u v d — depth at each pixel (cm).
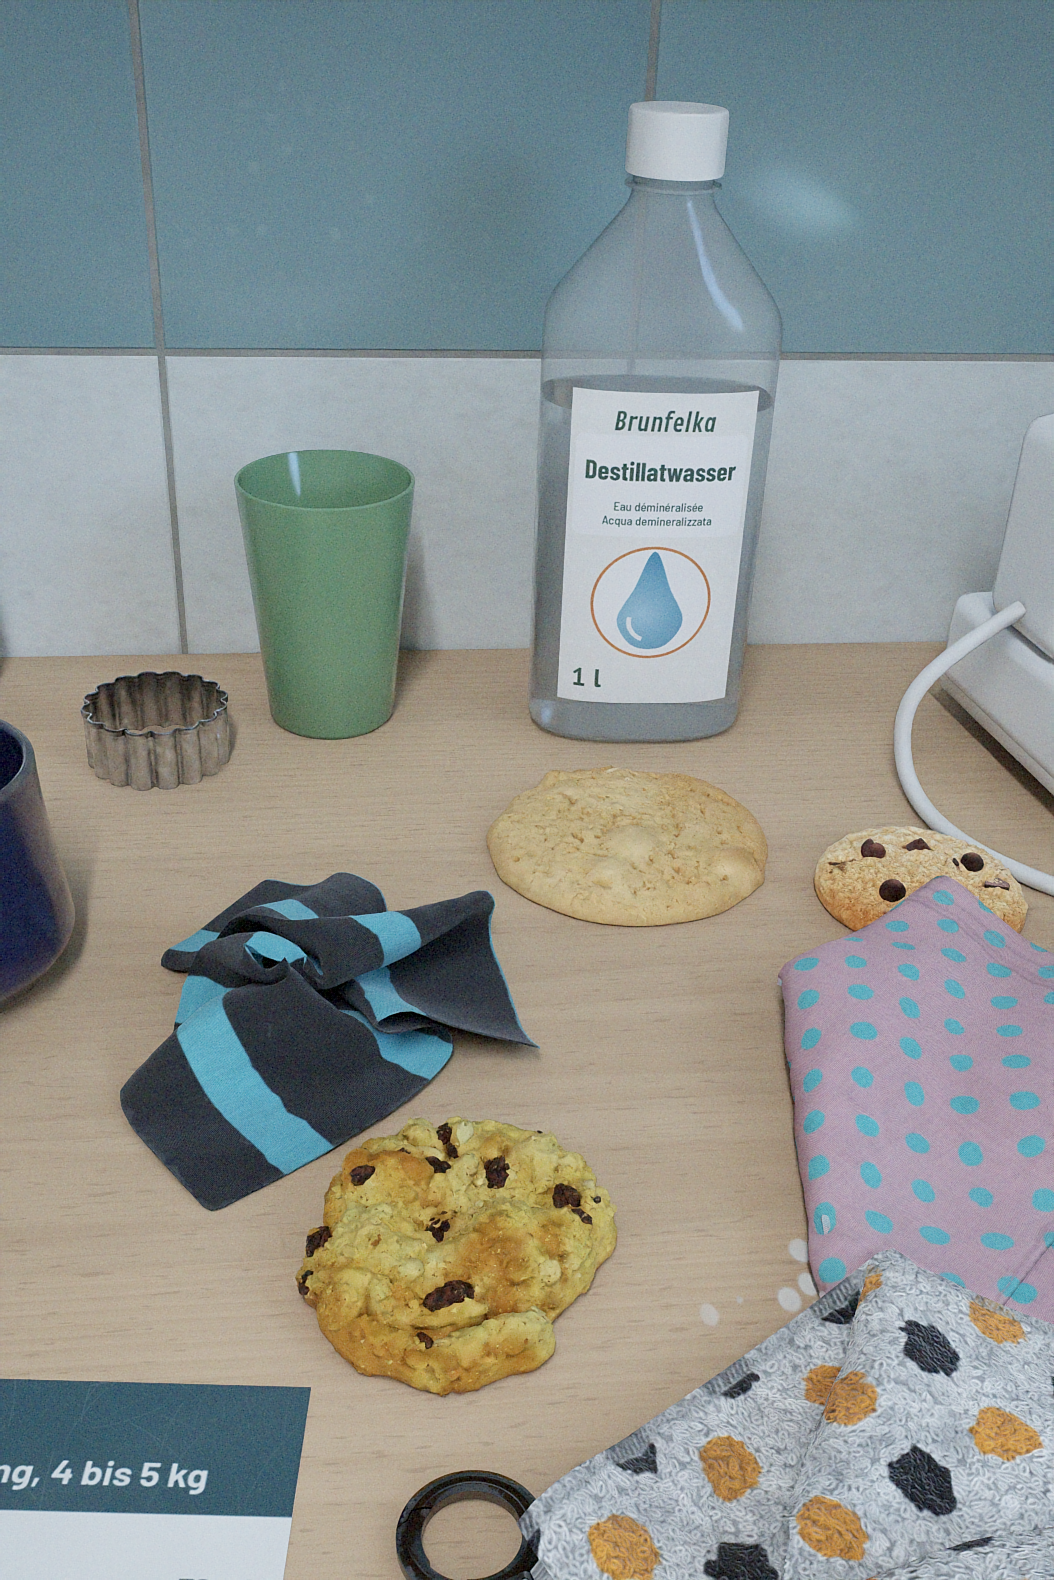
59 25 59.3
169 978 51.6
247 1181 43.7
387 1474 36.0
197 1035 46.7
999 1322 38.4
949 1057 47.2
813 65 63.3
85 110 60.9
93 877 56.5
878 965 49.2
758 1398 36.9
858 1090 45.1
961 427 71.9
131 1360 38.5
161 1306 40.0
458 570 72.5
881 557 74.7
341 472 66.2
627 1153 45.4
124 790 61.9
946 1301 38.3
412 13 60.6
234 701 68.8
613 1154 45.3
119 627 71.9
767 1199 44.0
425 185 63.8
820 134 64.6
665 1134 46.1
